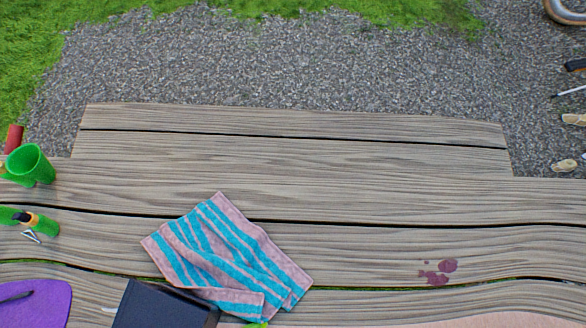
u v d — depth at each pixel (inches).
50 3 81.71
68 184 28.17
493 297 25.16
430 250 27.01
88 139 43.38
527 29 84.99
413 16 82.28
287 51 74.69
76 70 71.05
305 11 80.75
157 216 28.08
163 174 29.04
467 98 71.24
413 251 26.94
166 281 52.48
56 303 23.39
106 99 67.38
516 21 86.44
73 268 24.97
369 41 77.13
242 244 25.44
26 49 73.87
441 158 44.19
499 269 26.26
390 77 72.60
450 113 69.13
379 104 69.28
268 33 76.92
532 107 71.97
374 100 69.68
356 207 28.41
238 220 27.26
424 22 81.56
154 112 45.57
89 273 24.91
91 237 26.26
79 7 81.64
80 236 26.21
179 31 76.39
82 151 42.56
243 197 28.40
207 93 68.80
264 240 26.35
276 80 70.99
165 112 45.63
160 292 19.41
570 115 69.64
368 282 25.76
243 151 43.48
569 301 25.31
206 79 70.38
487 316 24.41
